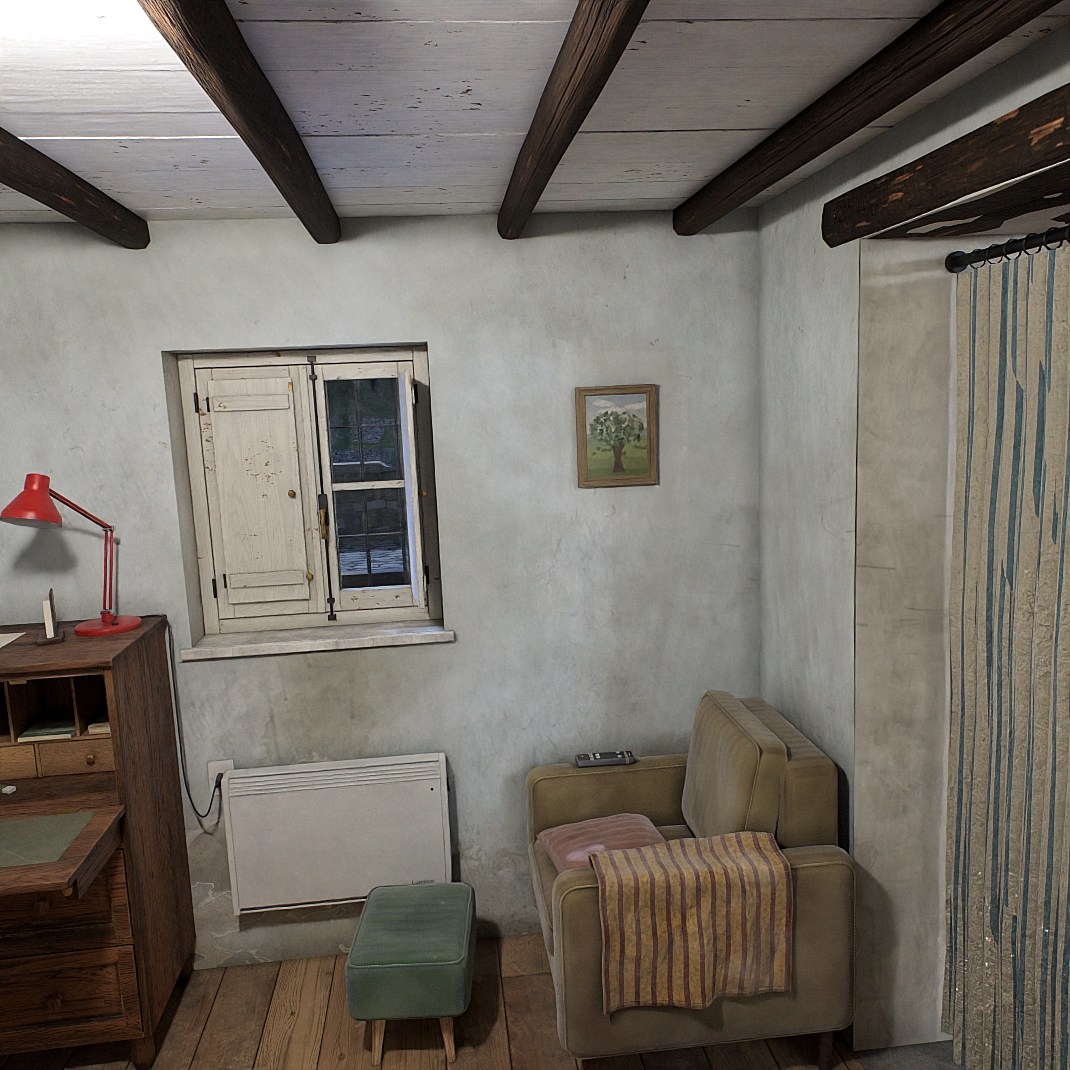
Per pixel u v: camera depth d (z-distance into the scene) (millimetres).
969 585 2062
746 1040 2209
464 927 2438
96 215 2109
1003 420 1936
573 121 1494
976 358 1994
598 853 2197
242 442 2735
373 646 2710
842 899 2168
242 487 2754
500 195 2356
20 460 2546
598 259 2637
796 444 2478
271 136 1515
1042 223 1966
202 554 2786
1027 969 1943
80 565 2604
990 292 1925
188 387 2711
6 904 2275
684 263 2665
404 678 2755
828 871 2159
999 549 1941
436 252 2584
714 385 2728
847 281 2125
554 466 2709
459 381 2644
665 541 2781
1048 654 1820
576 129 1549
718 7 1256
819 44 1408
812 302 2322
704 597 2822
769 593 2753
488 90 1551
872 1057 2336
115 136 1732
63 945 2308
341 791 2688
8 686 2426
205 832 2758
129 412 2560
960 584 2161
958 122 1663
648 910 2102
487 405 2662
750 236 2673
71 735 2455
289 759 2754
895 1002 2355
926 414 2131
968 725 2117
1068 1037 1830
